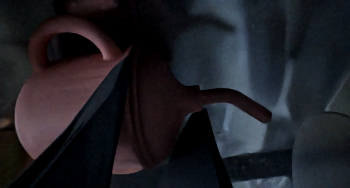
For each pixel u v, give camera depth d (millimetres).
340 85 211
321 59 188
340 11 154
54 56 163
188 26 153
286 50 177
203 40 163
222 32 159
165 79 129
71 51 161
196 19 150
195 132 141
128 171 179
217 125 252
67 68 127
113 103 88
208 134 134
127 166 129
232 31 159
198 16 148
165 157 134
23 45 153
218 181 117
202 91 142
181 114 137
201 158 130
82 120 102
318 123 184
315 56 184
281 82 205
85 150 69
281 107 235
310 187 213
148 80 117
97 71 120
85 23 117
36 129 117
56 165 61
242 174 345
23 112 118
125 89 97
